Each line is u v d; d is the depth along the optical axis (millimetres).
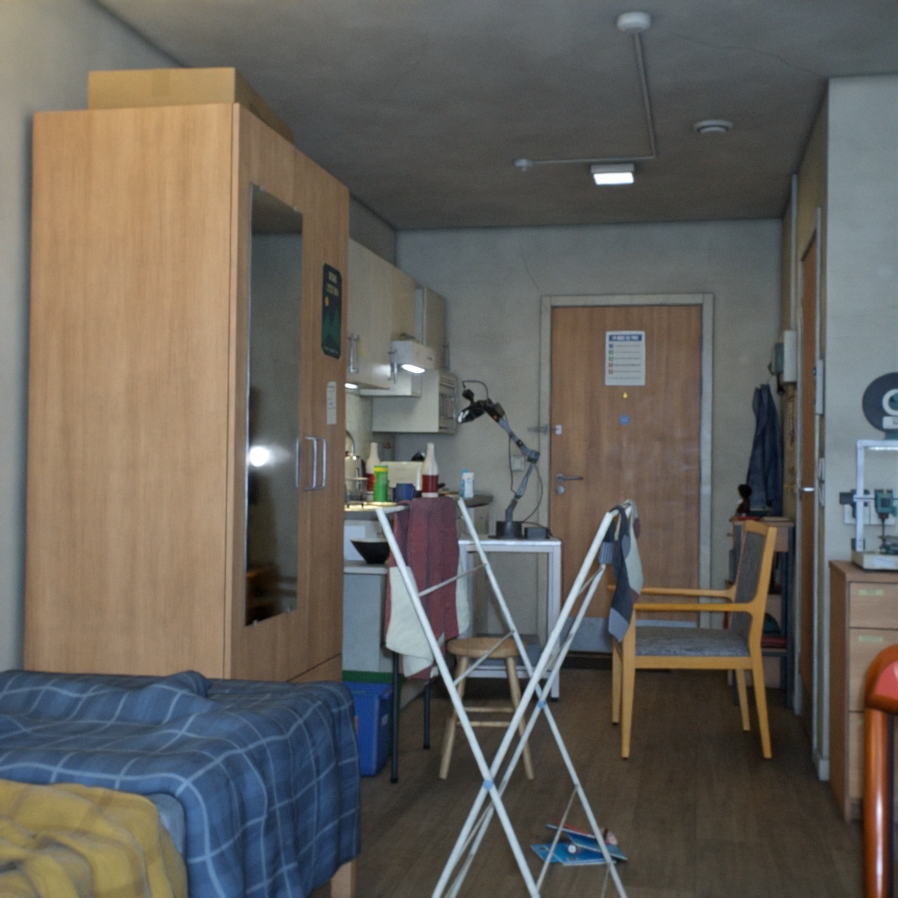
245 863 2138
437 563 2543
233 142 3135
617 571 2335
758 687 4491
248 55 4103
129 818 1839
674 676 6214
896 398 3879
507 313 7029
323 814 2532
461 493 6904
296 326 3578
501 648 4222
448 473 7087
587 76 4278
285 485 3497
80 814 1776
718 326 6773
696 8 3628
